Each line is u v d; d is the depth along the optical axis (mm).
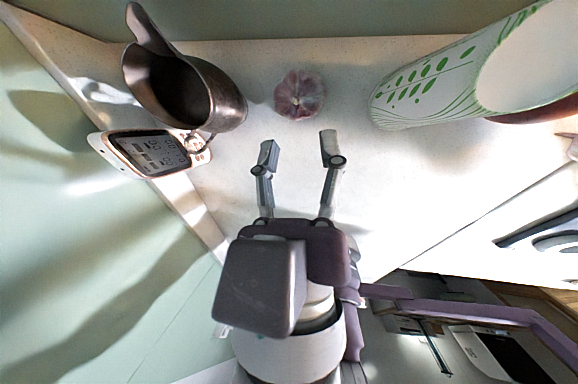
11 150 111
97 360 179
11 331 121
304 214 301
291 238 56
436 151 178
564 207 211
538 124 147
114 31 124
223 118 130
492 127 154
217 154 222
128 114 168
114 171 171
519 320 215
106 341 186
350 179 224
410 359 1440
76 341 159
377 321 1717
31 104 116
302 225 60
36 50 112
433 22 101
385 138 175
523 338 1615
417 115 103
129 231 195
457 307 239
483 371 1289
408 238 315
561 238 234
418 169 198
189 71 133
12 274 118
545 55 58
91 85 138
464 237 288
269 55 136
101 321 178
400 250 354
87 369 171
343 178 224
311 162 212
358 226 307
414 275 2267
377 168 205
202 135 203
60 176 134
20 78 110
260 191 85
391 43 121
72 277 150
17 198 116
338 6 91
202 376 434
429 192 223
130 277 203
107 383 193
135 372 228
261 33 120
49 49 114
